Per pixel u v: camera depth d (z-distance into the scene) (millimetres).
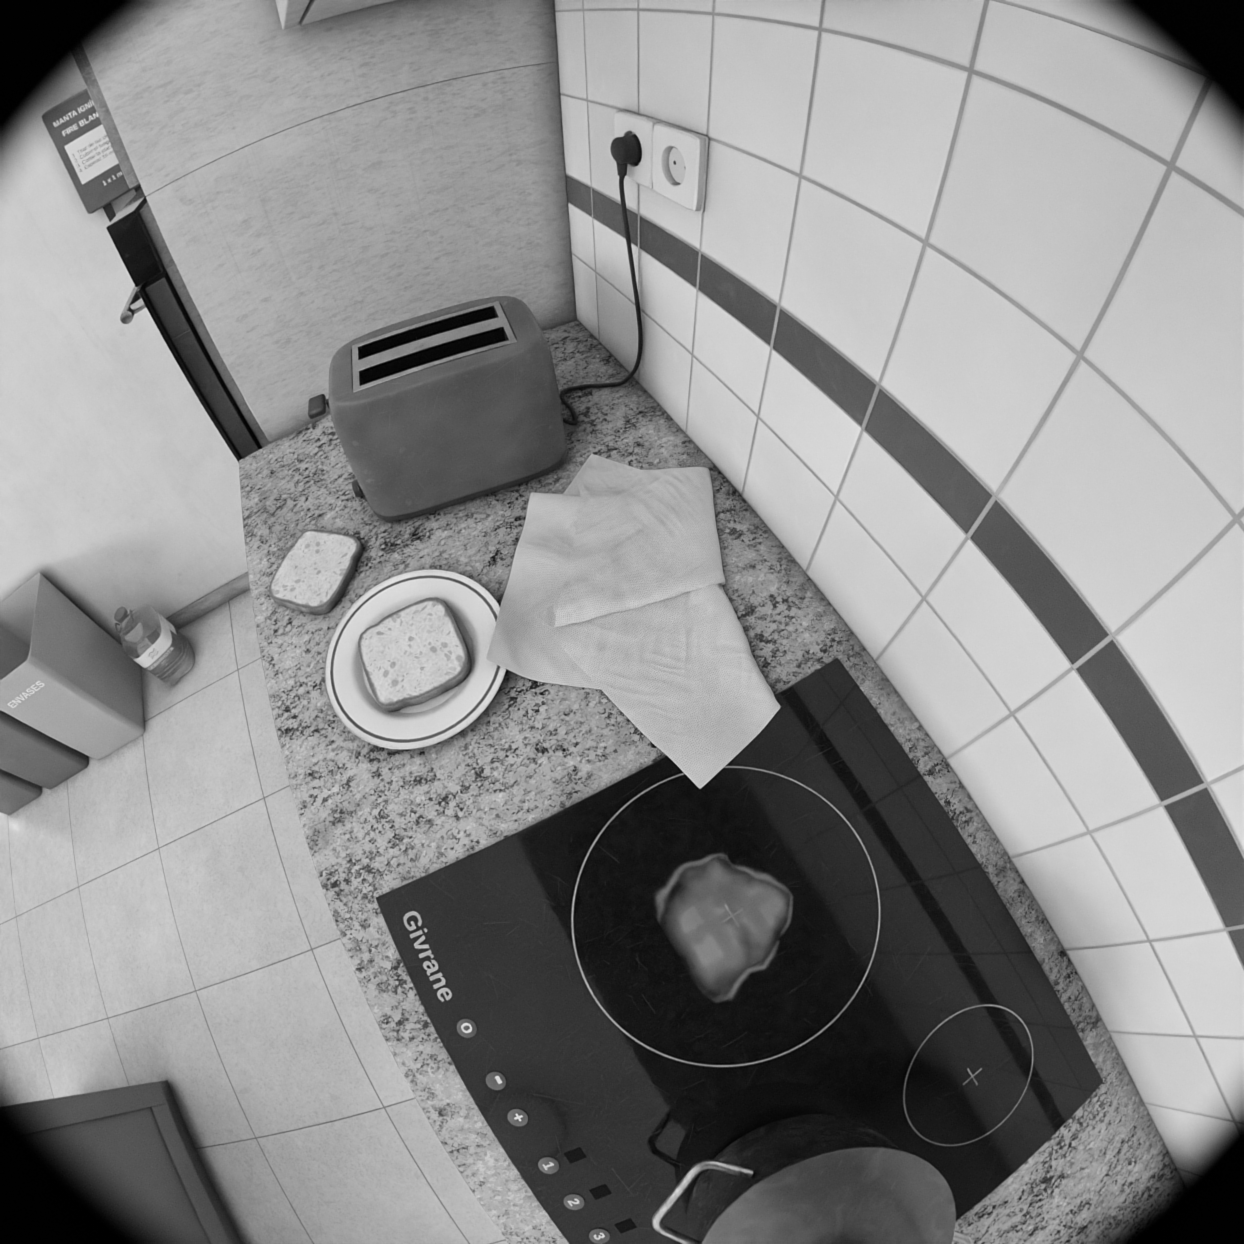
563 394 801
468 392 570
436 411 573
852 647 601
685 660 594
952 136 230
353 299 697
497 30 457
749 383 575
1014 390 301
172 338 580
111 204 652
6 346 686
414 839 505
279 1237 732
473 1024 415
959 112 214
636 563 637
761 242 442
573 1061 401
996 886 466
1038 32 138
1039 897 446
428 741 539
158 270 487
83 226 642
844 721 553
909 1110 358
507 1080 391
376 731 544
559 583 640
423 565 660
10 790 1190
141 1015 1014
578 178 655
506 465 675
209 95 352
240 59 337
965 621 439
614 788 526
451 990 431
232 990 1105
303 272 620
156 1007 1038
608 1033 415
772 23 268
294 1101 969
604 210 646
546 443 677
